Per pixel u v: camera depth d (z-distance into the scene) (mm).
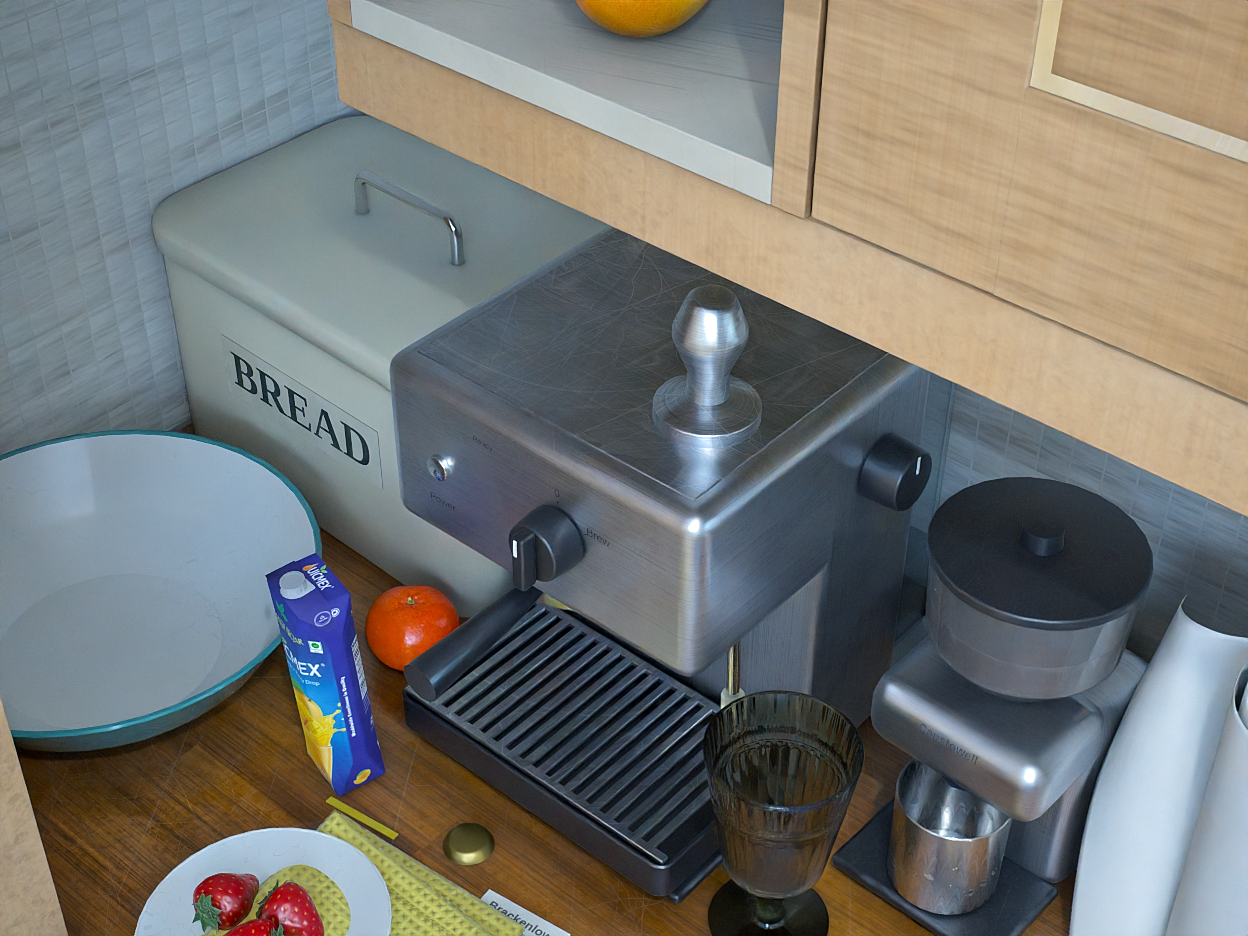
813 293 818
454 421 1031
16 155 1261
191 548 1331
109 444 1341
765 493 972
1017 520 1017
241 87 1390
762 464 974
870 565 1118
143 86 1319
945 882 1077
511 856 1151
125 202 1351
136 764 1208
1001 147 711
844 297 807
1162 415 724
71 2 1244
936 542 1006
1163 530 1180
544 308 1083
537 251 1313
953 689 1048
